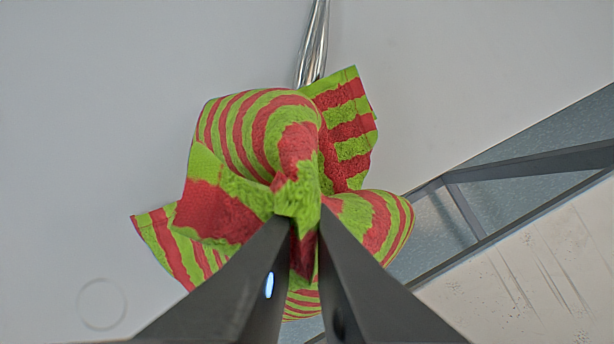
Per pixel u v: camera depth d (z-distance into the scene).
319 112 0.297
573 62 0.356
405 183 0.355
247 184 0.121
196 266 0.325
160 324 0.074
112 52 0.367
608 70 0.355
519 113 0.355
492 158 1.247
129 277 0.357
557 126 1.247
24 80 0.368
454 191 1.115
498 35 0.359
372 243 0.171
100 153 0.363
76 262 0.358
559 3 0.359
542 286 0.363
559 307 0.362
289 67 0.362
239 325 0.074
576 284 0.362
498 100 0.356
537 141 1.246
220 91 0.363
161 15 0.367
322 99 0.336
